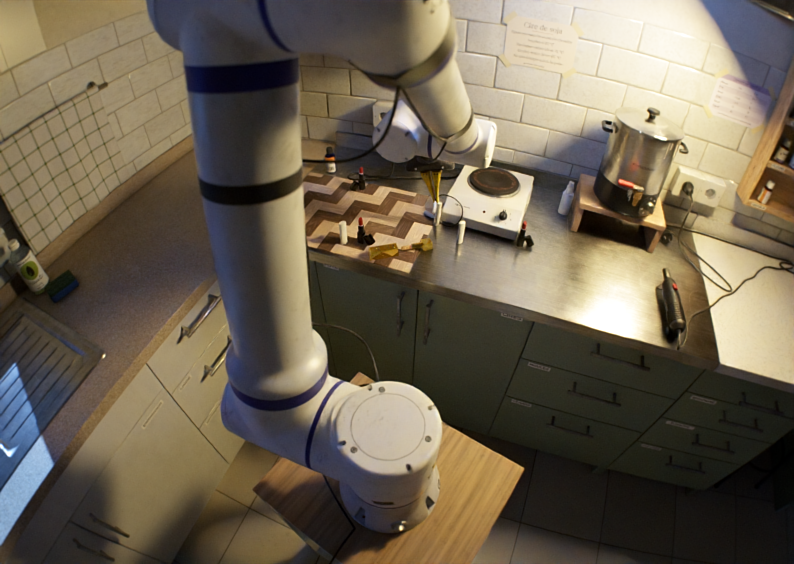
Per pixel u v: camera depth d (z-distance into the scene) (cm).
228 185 39.3
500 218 115.0
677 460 123.6
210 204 41.5
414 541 70.4
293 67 36.8
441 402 150.3
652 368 99.9
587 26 98.6
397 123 80.5
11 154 84.3
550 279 106.4
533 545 134.9
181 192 137.5
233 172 38.5
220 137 36.4
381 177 139.1
